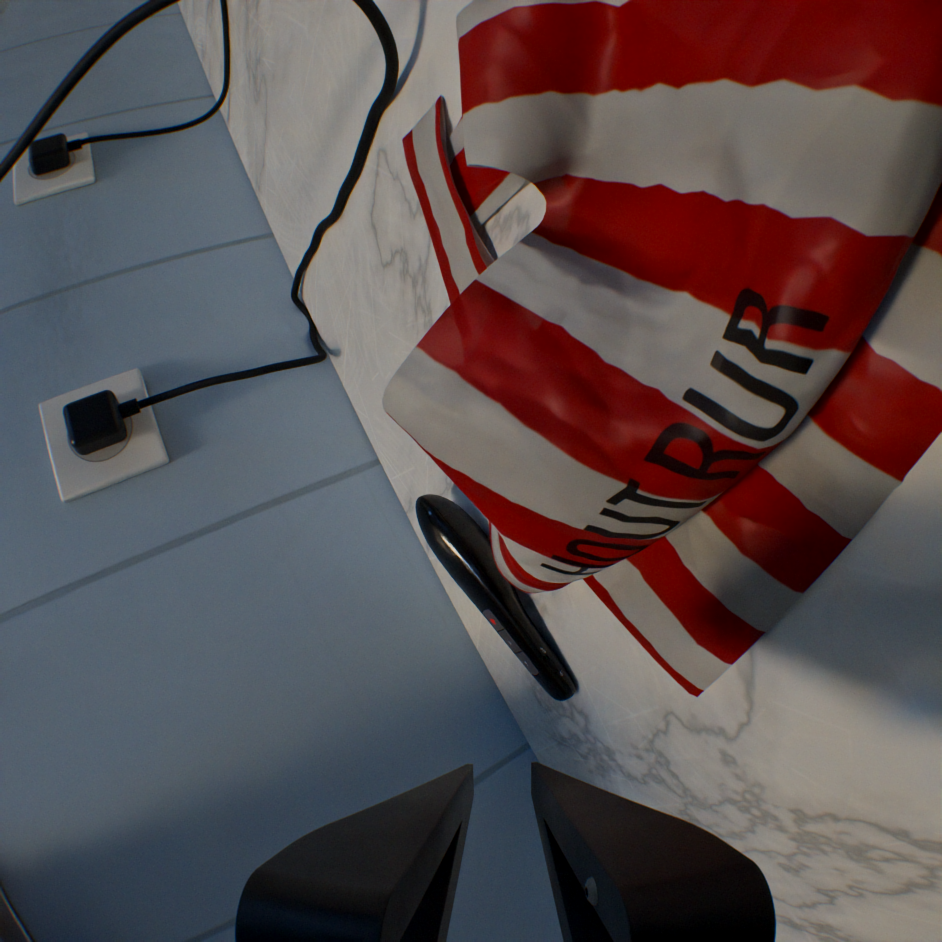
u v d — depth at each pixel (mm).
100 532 317
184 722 300
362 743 339
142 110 441
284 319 424
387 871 62
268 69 325
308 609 357
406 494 386
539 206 173
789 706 159
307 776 317
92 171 389
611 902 58
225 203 441
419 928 81
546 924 333
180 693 305
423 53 186
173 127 421
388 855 68
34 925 207
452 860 97
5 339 324
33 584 287
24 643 273
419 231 242
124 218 396
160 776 282
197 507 350
